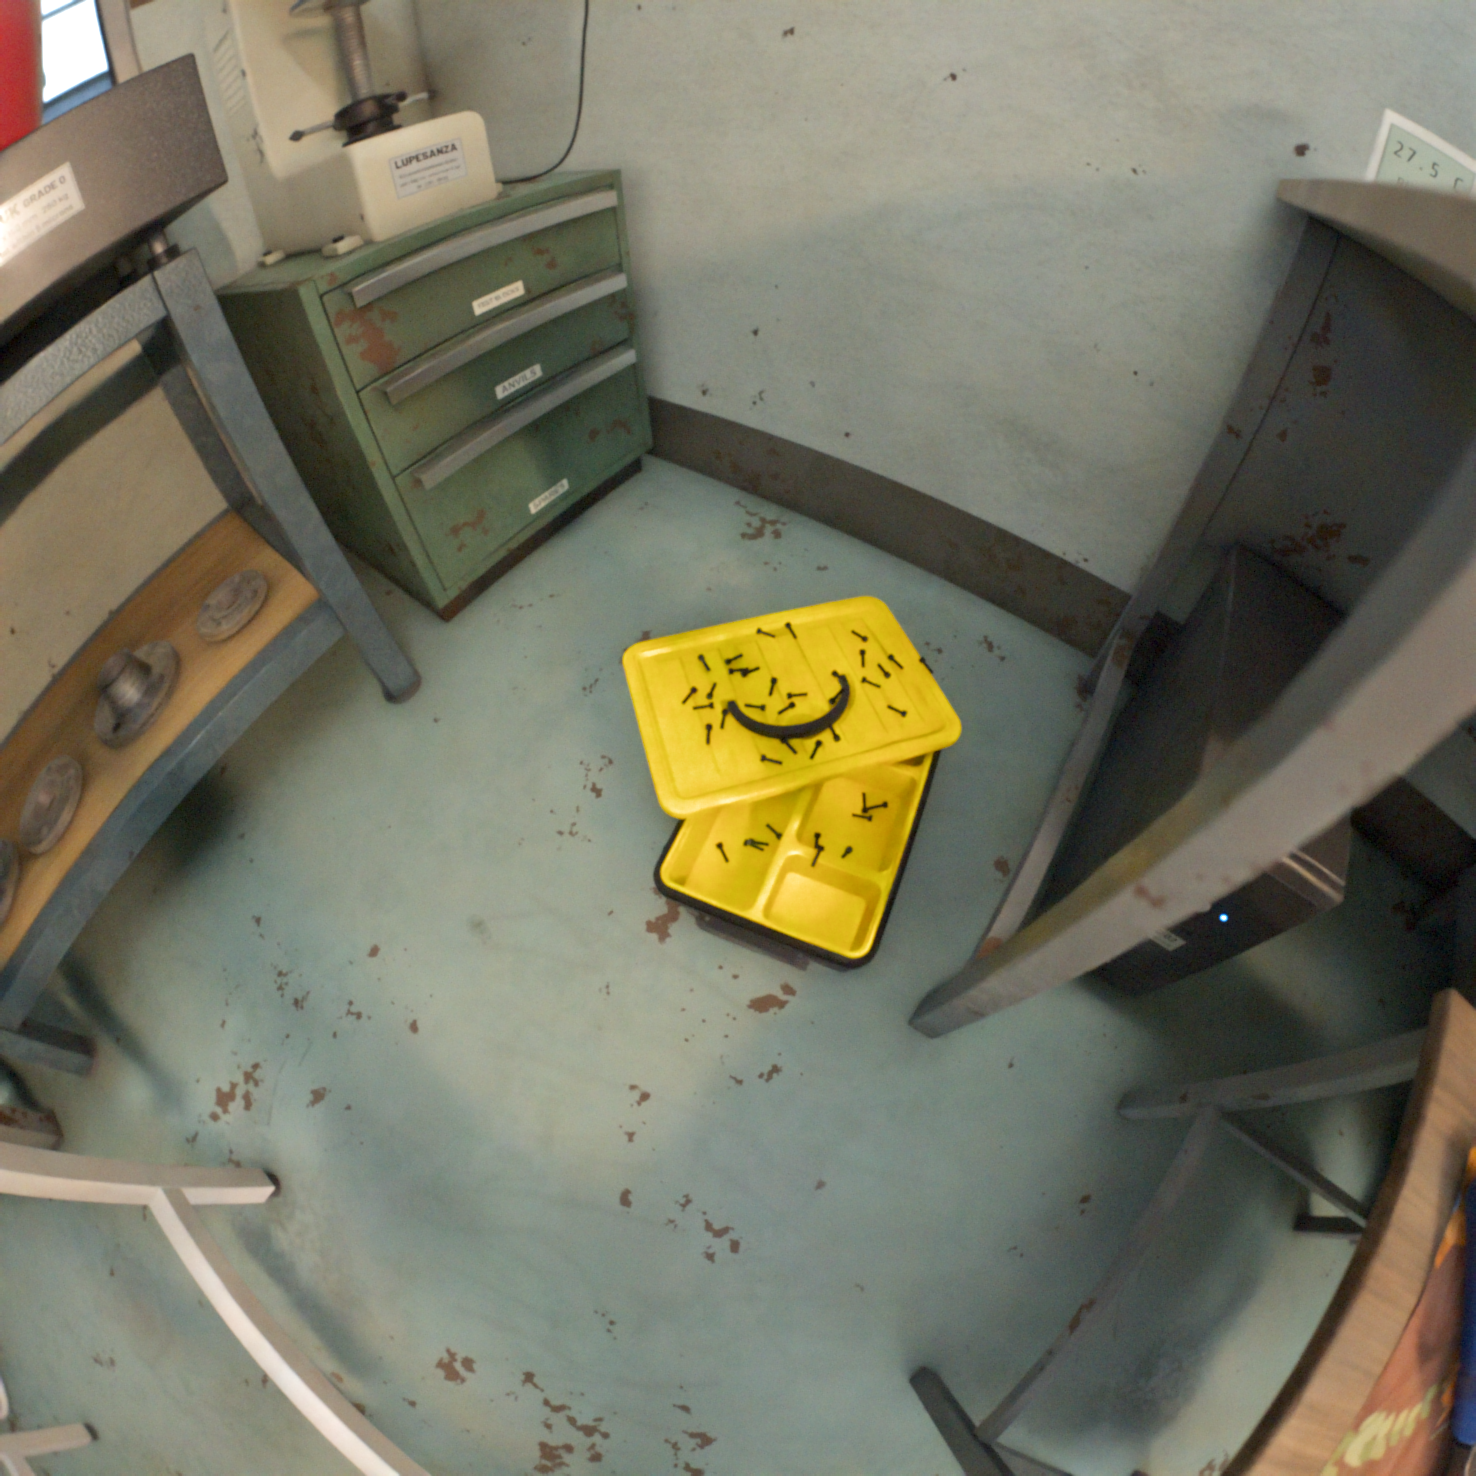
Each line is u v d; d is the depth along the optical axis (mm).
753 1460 360
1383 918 644
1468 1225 110
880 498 969
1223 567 568
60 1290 291
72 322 429
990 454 789
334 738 856
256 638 680
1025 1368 404
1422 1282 109
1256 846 180
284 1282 428
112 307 284
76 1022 560
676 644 727
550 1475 334
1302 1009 594
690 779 624
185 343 371
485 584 1007
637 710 666
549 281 731
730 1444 373
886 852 648
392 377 627
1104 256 494
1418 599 97
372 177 466
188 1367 307
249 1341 255
